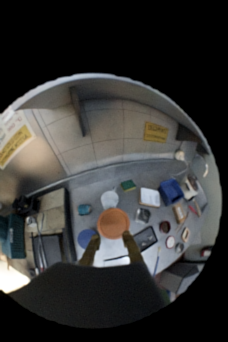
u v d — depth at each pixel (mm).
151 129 205
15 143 148
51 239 285
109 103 121
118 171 443
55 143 242
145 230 322
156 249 266
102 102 117
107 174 451
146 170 463
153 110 98
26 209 353
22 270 232
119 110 148
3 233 203
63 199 409
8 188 325
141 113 140
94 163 388
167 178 420
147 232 315
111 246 328
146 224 337
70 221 404
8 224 260
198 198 348
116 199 370
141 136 256
